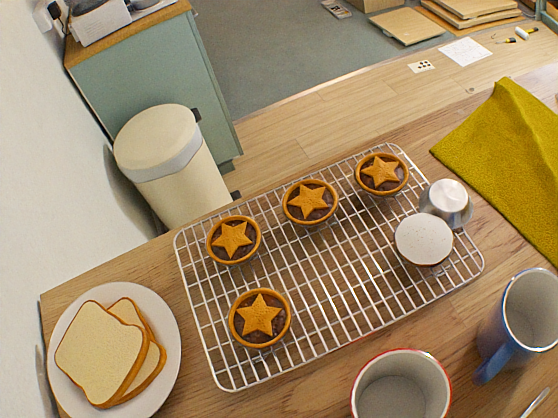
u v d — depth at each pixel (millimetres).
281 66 2169
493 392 332
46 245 620
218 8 2773
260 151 1830
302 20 2429
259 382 380
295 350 408
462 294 400
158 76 1289
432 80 1890
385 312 410
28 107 748
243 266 476
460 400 339
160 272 494
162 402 382
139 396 395
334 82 2002
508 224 431
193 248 504
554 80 549
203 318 448
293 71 2122
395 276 412
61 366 416
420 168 502
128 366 398
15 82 707
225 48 2399
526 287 327
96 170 1104
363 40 2183
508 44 1983
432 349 376
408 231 408
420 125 543
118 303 457
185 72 1321
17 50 757
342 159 535
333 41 2225
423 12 2275
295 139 1829
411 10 2242
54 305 497
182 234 519
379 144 537
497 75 1838
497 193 454
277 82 2092
